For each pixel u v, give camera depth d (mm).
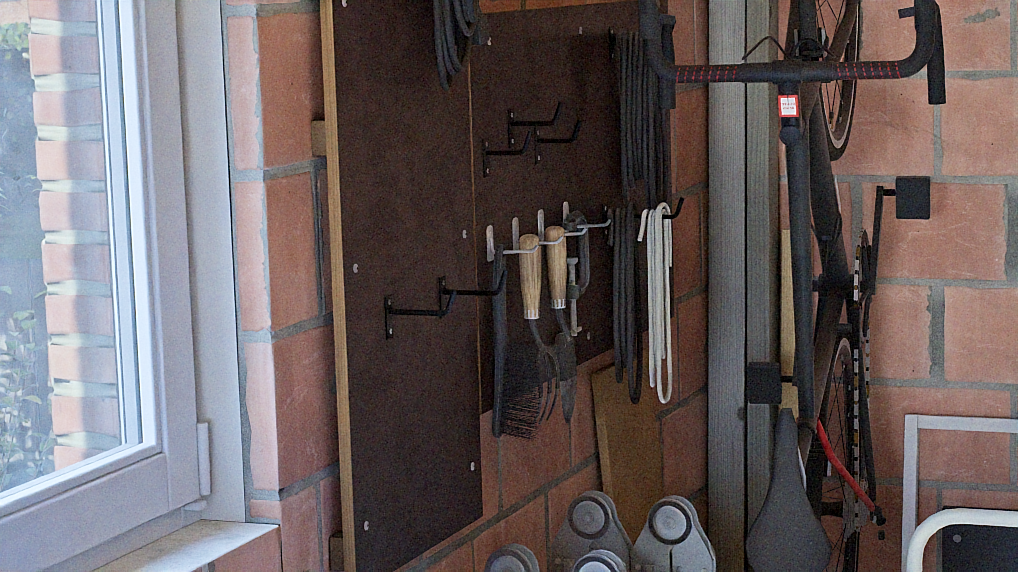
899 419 4451
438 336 3161
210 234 2801
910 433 4415
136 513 2676
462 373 3244
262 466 2822
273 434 2808
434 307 3146
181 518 2814
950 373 4400
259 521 2836
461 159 3222
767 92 4368
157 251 2707
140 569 2632
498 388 3334
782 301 4438
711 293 4458
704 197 4451
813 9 3661
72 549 2550
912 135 4361
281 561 2843
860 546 4517
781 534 3539
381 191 2977
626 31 3782
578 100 3661
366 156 2933
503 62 3360
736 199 4425
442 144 3158
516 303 3431
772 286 4424
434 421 3156
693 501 4442
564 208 3607
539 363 3340
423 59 3092
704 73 3487
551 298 3516
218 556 2683
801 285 3653
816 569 3540
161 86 2705
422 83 3091
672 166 4257
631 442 3977
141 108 2676
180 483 2769
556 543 3555
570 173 3634
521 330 3453
